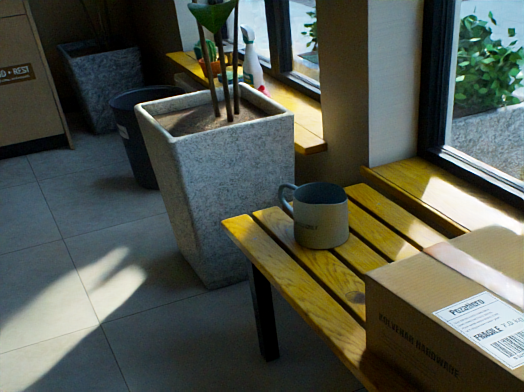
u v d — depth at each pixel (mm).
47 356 1897
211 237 1979
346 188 1751
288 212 1683
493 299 1001
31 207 2734
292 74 2428
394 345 1107
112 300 2108
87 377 1805
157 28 3234
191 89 2773
